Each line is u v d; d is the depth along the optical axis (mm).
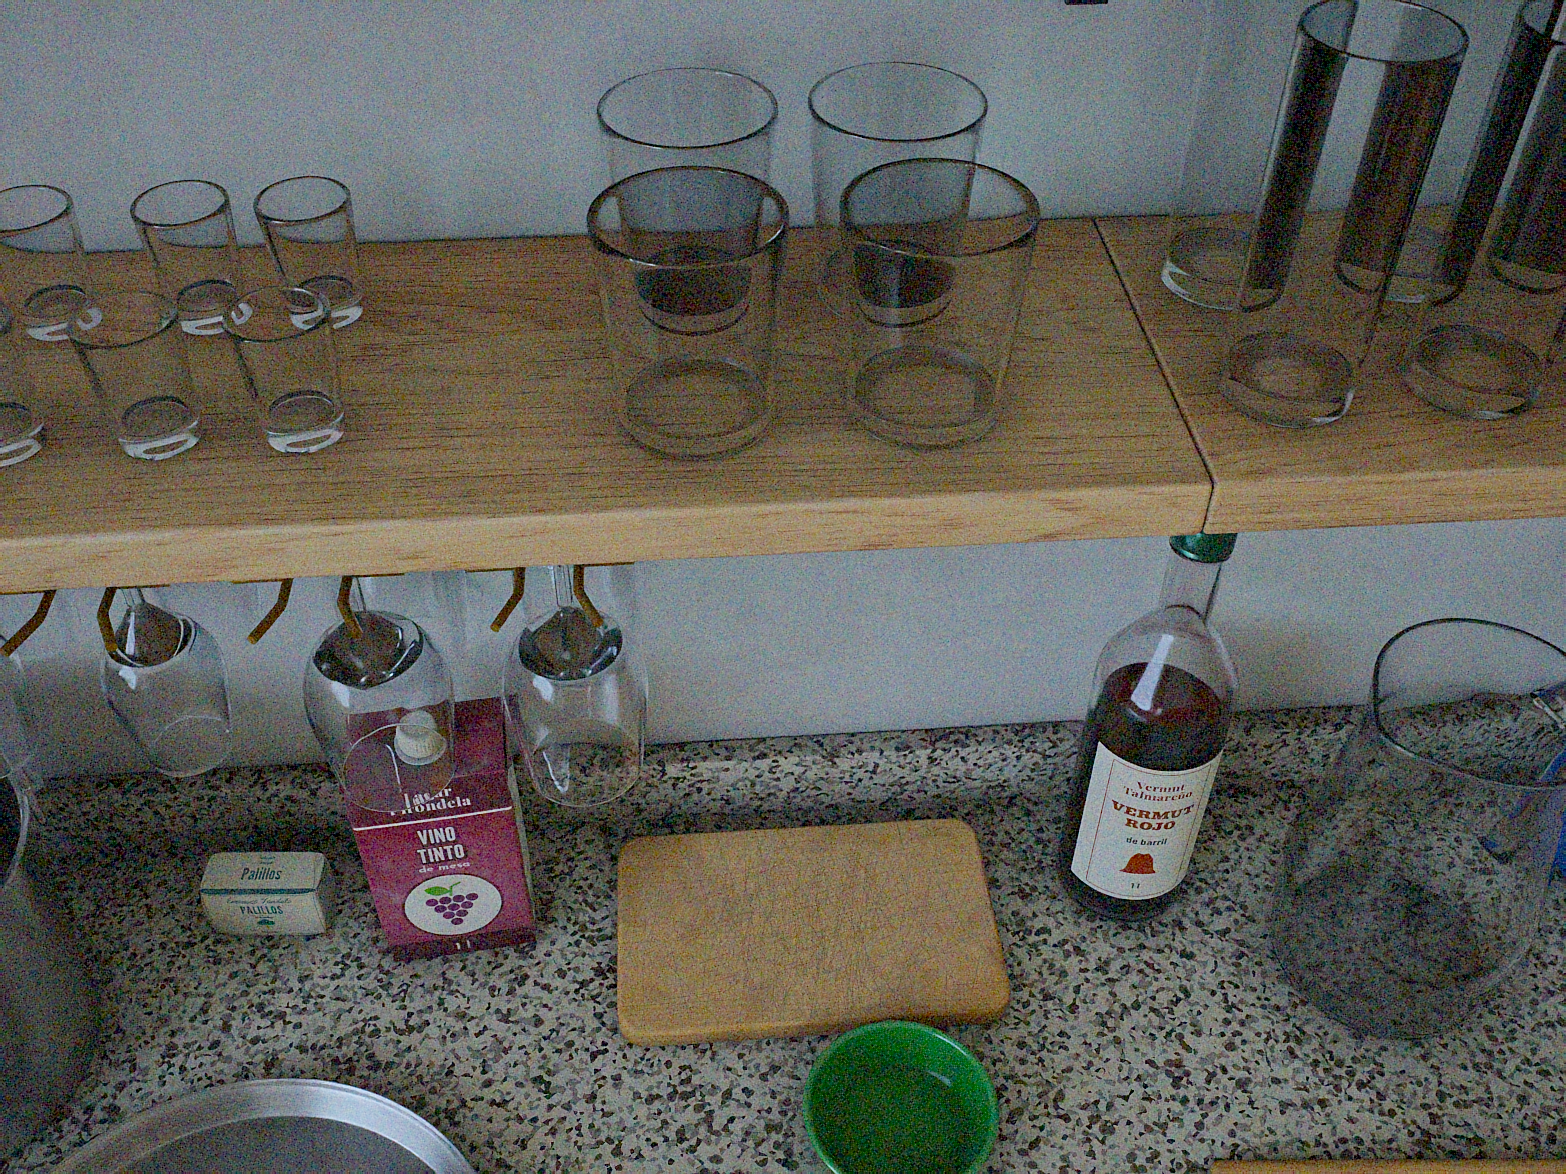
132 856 1016
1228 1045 917
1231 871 1012
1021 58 715
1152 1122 881
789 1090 894
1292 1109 887
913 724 1027
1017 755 1025
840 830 1016
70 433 634
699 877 987
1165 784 882
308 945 966
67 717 960
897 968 937
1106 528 624
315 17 676
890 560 924
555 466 619
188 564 599
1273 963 960
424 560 607
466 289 718
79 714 959
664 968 936
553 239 752
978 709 1022
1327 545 945
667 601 933
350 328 693
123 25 672
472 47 691
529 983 946
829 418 644
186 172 720
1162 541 931
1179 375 669
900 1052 897
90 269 729
